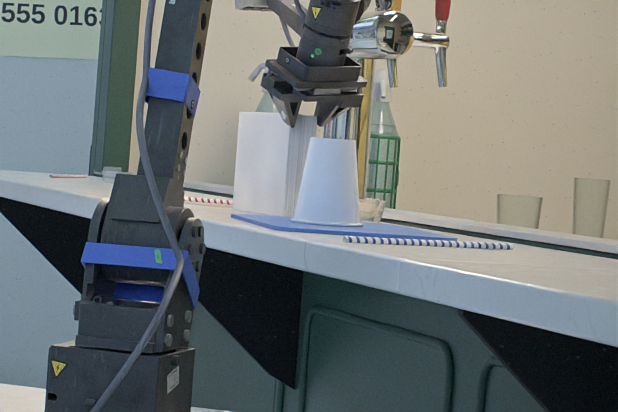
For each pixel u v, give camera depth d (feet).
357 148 10.041
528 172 12.824
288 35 7.354
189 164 11.891
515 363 5.018
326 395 7.911
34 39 16.080
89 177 11.174
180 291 4.893
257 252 5.902
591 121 12.993
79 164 16.294
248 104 12.021
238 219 6.580
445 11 9.936
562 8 12.858
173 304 4.842
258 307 8.151
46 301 16.247
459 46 12.573
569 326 4.034
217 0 11.904
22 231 10.983
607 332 3.884
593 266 5.204
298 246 5.572
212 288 8.066
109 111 11.470
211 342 9.365
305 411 8.124
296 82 6.861
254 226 6.131
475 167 12.667
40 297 16.225
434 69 12.511
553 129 12.881
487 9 12.638
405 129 12.453
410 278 4.815
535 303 4.183
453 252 5.401
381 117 12.382
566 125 12.918
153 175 4.805
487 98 12.674
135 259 4.869
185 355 4.942
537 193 12.860
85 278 4.931
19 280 16.146
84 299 4.921
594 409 5.121
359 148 10.047
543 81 12.831
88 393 4.804
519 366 5.024
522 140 12.793
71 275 11.110
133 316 4.798
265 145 7.278
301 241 5.554
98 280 4.969
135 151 11.751
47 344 16.271
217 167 11.964
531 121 12.812
